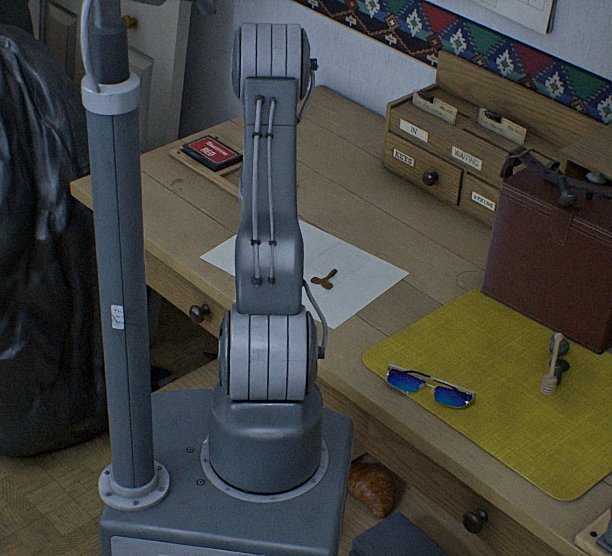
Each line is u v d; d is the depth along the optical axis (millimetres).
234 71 1496
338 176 2322
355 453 2365
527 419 1775
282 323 1426
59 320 2556
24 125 2393
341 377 1841
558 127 2164
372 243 2140
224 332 1429
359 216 2210
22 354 2530
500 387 1831
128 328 1344
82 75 2965
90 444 2776
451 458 1709
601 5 2025
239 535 1459
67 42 2985
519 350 1905
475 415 1778
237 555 1462
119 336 1350
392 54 2445
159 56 2720
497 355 1893
